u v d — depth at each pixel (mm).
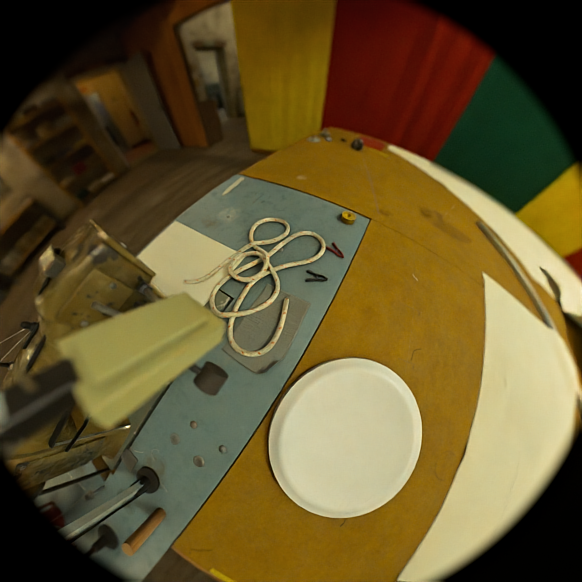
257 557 136
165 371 91
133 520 145
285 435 236
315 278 382
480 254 435
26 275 1487
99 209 2050
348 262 402
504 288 371
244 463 223
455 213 538
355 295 363
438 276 387
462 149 986
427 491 175
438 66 568
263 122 1913
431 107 874
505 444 180
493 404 229
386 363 297
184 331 108
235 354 309
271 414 263
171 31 879
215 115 2516
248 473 215
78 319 115
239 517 175
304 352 316
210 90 5578
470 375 268
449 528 124
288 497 195
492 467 164
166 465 210
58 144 1343
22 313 1164
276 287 359
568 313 282
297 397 263
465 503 143
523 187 780
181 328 108
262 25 765
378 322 334
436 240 451
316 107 1449
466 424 223
